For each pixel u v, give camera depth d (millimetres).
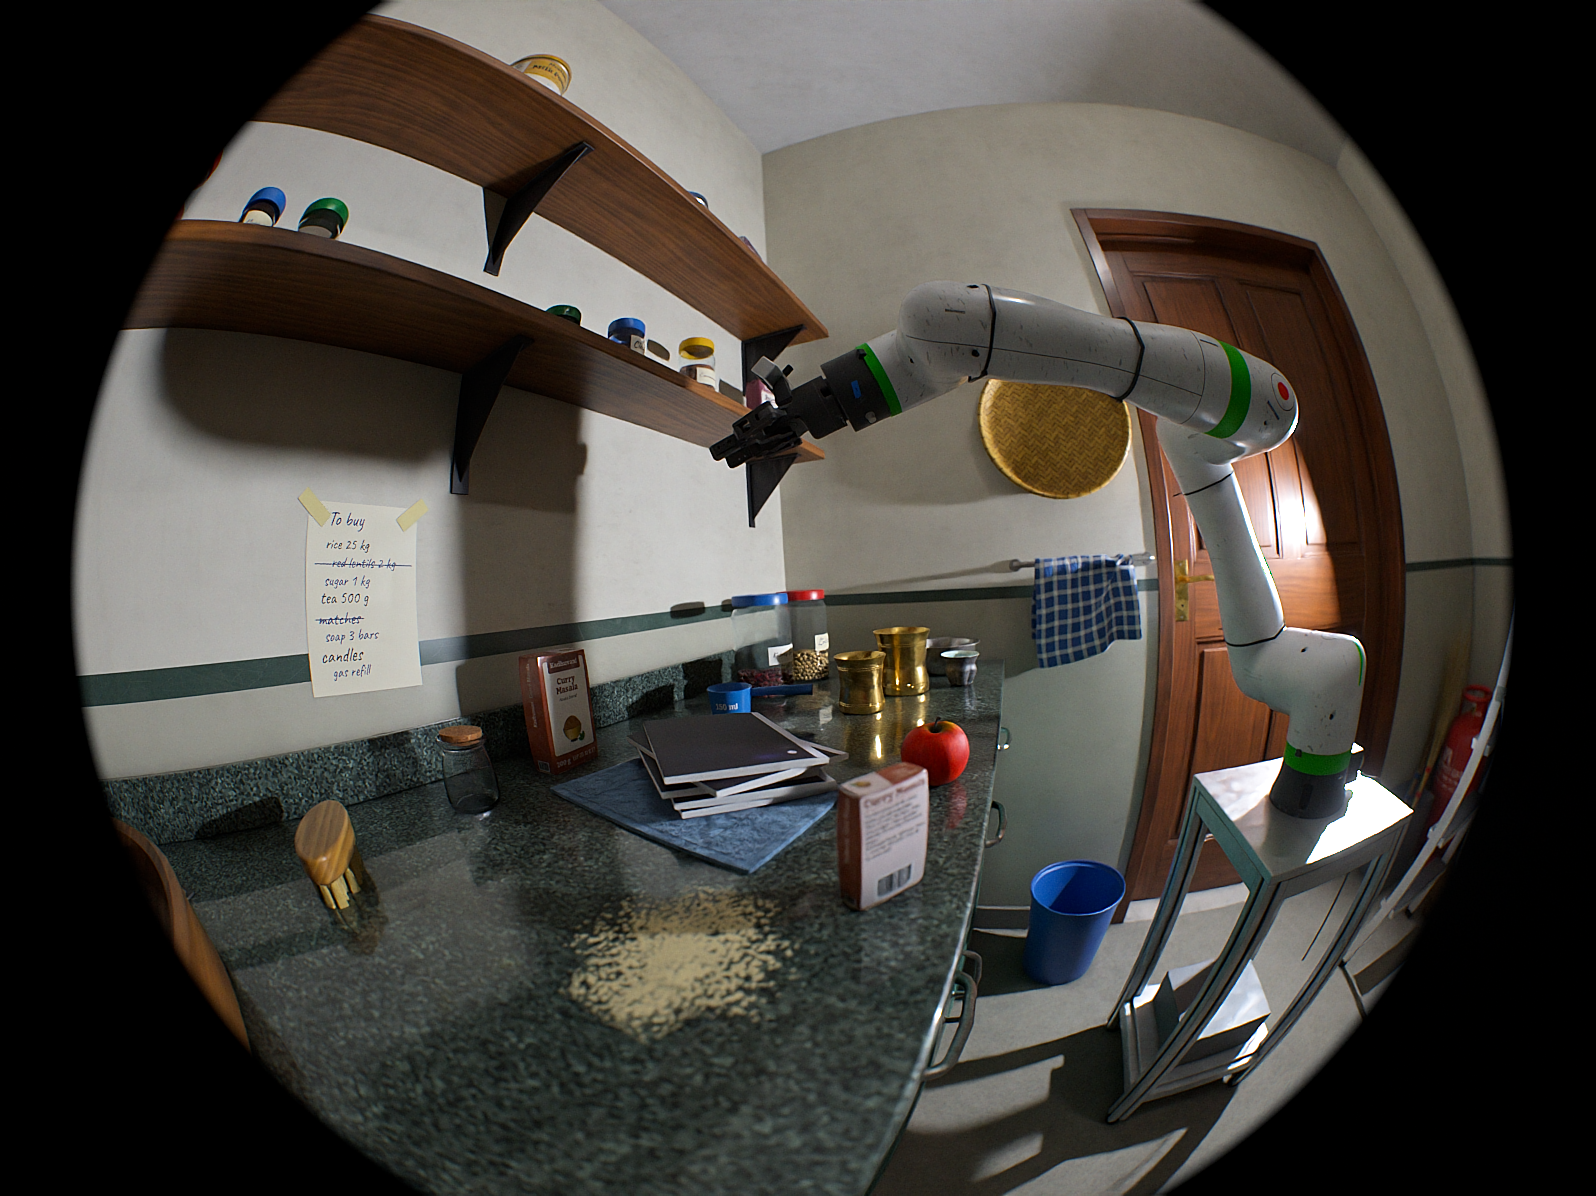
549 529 654
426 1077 72
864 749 578
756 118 1127
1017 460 1080
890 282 1186
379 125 204
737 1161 75
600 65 560
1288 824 331
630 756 580
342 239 272
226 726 203
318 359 301
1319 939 370
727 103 1033
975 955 606
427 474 468
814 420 580
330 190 215
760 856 334
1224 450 440
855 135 1180
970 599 1150
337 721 340
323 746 314
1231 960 269
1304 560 799
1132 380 386
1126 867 954
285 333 241
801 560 1335
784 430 599
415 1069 74
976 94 920
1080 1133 283
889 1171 329
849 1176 65
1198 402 363
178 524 156
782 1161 76
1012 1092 480
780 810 415
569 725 533
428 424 462
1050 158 919
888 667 844
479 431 488
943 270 1119
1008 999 792
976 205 1052
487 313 382
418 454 454
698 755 452
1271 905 257
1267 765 501
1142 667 965
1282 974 373
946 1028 742
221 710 200
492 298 372
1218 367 334
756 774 421
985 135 993
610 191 551
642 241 708
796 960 216
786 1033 157
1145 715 959
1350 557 701
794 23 658
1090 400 987
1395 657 529
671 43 698
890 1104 105
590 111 591
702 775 402
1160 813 1004
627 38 593
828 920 254
